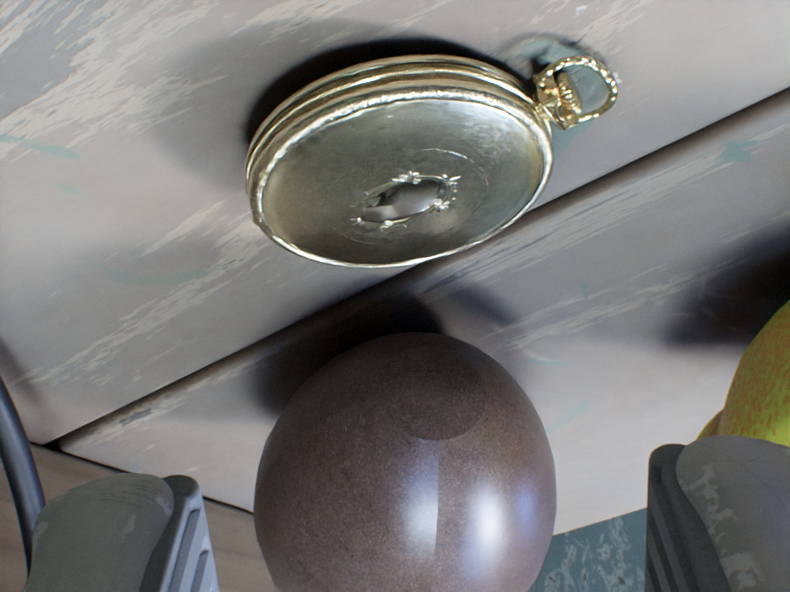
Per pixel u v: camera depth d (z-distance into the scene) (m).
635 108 0.189
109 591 0.090
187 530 0.101
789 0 0.168
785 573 0.086
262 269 0.228
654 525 0.104
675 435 0.302
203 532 0.104
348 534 0.218
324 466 0.218
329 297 0.238
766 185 0.208
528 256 0.227
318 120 0.171
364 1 0.167
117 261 0.224
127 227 0.215
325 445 0.219
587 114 0.185
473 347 0.230
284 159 0.177
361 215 0.189
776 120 0.192
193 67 0.178
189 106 0.186
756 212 0.215
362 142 0.175
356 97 0.169
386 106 0.170
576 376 0.271
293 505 0.225
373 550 0.217
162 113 0.187
